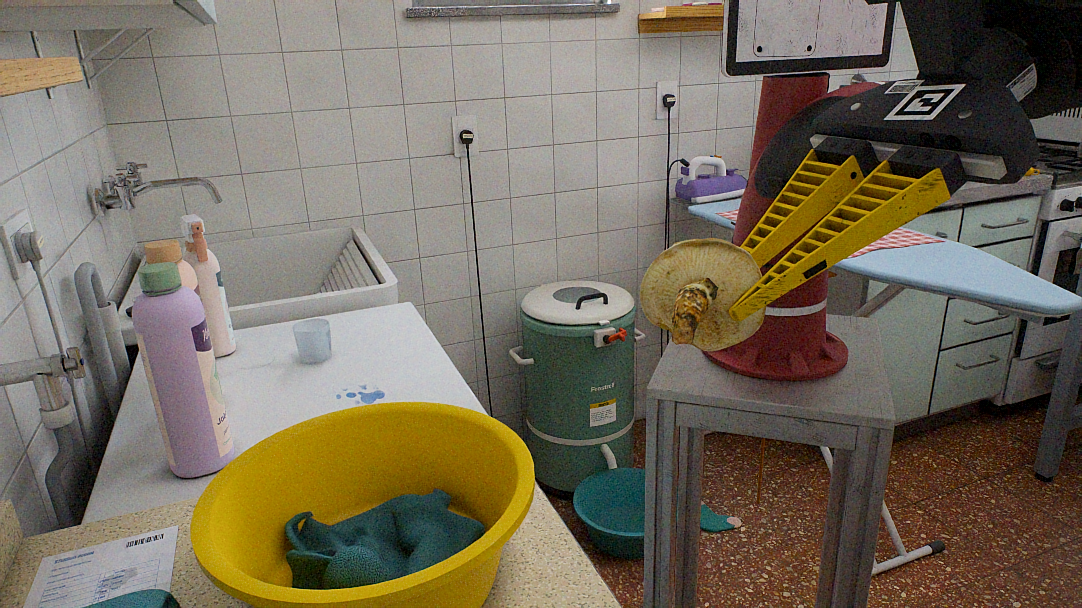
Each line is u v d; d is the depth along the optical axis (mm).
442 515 714
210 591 673
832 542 1287
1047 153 2649
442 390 1110
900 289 1723
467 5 2021
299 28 1833
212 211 1890
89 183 1453
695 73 2309
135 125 1762
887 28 920
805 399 918
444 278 2200
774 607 1784
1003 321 2396
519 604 644
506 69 2070
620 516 2135
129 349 1547
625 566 1940
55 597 672
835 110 411
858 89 852
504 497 691
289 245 1954
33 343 978
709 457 2423
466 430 752
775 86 908
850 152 382
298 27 1831
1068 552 1931
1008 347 2452
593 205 2318
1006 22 362
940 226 2136
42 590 681
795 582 1862
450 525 710
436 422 768
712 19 2258
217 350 1250
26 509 857
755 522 2095
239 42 1791
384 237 2088
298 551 647
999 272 1520
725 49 848
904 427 2482
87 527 771
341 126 1946
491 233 2213
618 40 2173
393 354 1245
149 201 1826
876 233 342
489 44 2029
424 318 2216
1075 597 1780
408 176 2059
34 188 1099
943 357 2335
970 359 2392
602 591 656
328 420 757
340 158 1972
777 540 2017
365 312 1446
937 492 2198
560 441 2133
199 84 1787
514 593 657
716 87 2355
